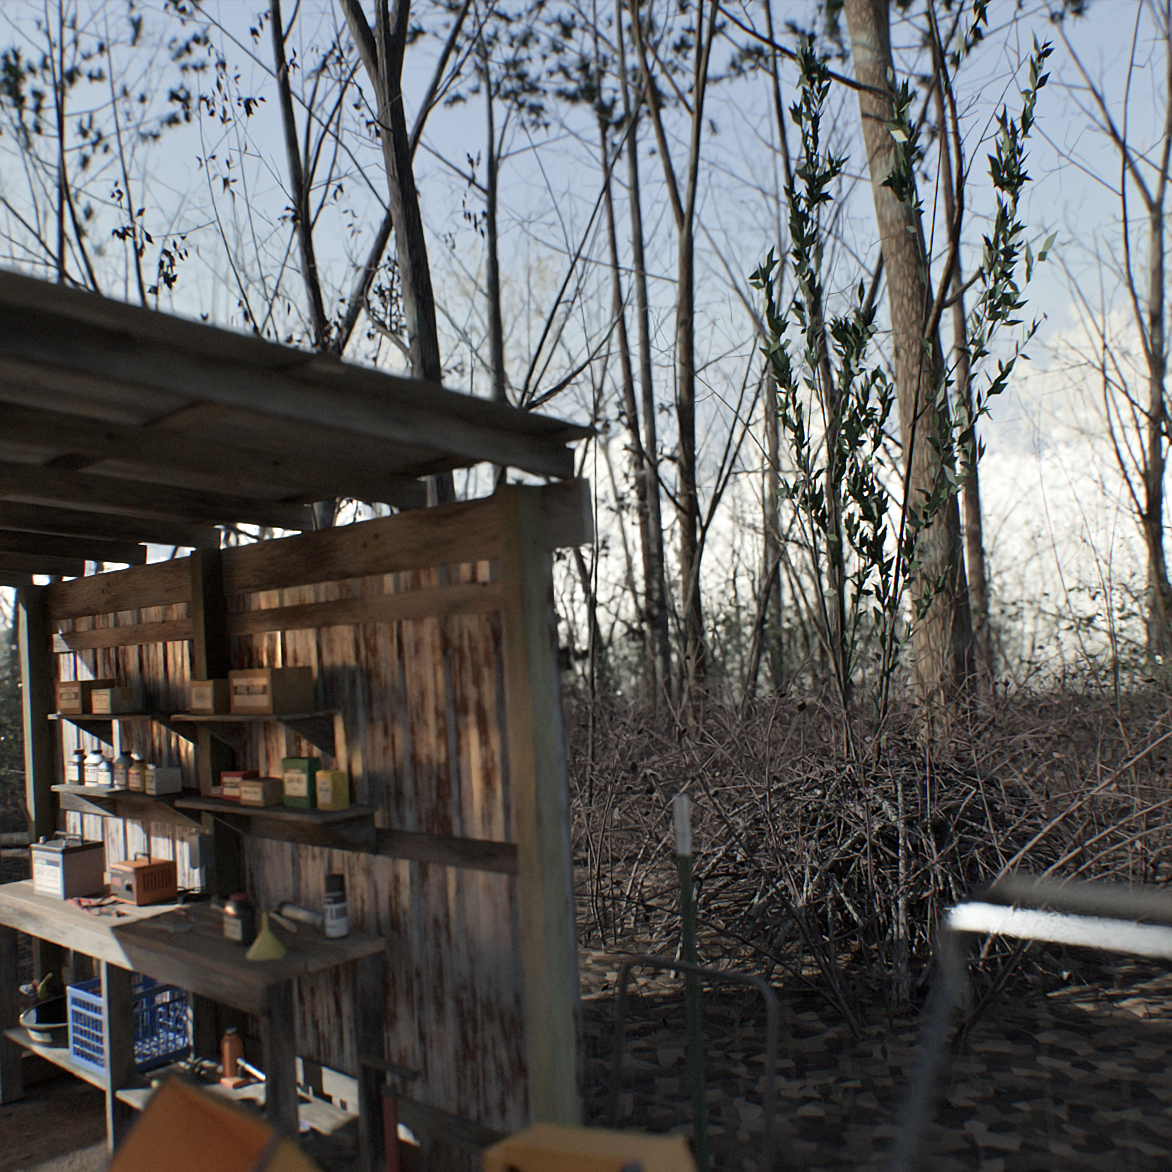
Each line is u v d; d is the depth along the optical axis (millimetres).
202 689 3876
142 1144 1794
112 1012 3794
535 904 2921
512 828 3160
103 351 2015
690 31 25009
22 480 3104
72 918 3931
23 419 2510
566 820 3009
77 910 4011
